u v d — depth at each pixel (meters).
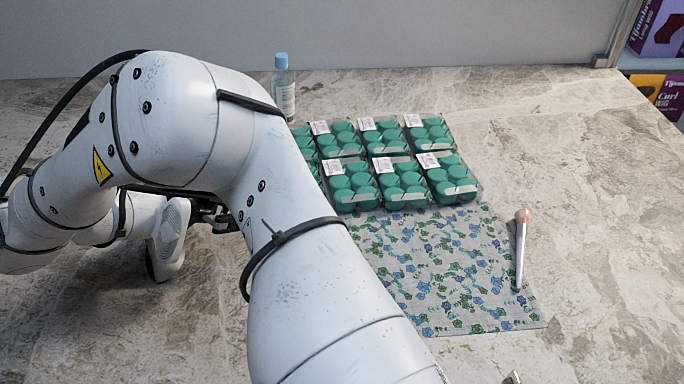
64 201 0.419
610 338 0.746
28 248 0.505
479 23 1.268
